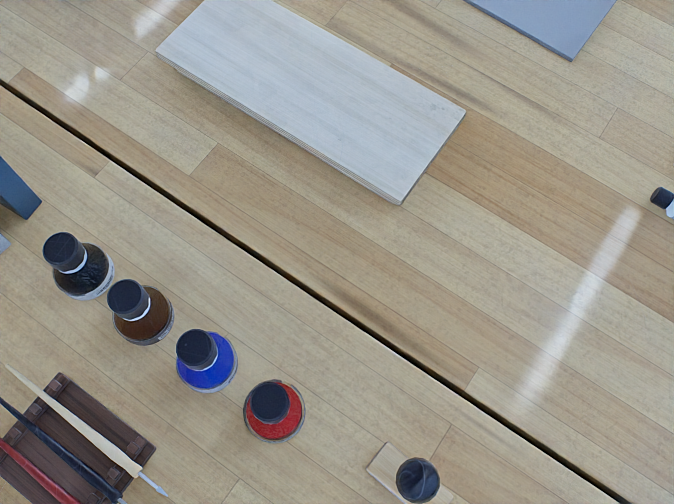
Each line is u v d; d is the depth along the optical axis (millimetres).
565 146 586
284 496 472
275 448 484
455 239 550
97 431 478
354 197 564
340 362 509
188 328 518
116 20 635
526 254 546
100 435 466
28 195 536
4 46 622
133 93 602
